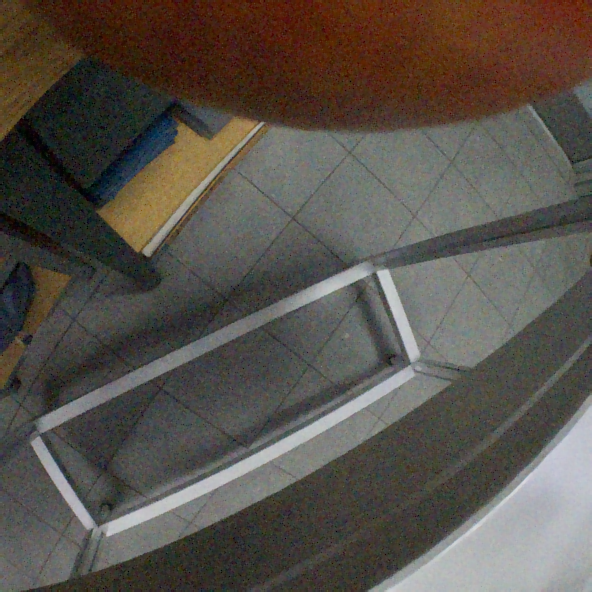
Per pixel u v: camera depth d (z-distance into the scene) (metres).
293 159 0.982
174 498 0.769
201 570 0.073
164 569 0.077
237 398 0.950
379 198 1.066
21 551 0.740
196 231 0.909
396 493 0.077
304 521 0.080
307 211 0.998
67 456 0.810
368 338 1.061
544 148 1.338
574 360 0.090
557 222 0.392
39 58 0.072
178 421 0.904
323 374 1.021
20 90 0.075
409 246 0.736
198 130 0.669
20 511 0.753
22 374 0.773
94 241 0.308
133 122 0.201
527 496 0.060
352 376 1.048
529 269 1.282
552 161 1.355
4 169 0.126
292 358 0.993
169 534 0.893
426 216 1.119
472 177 1.184
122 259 0.437
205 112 0.660
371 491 0.081
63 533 0.795
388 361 1.080
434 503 0.065
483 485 0.063
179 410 0.904
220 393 0.936
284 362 0.987
